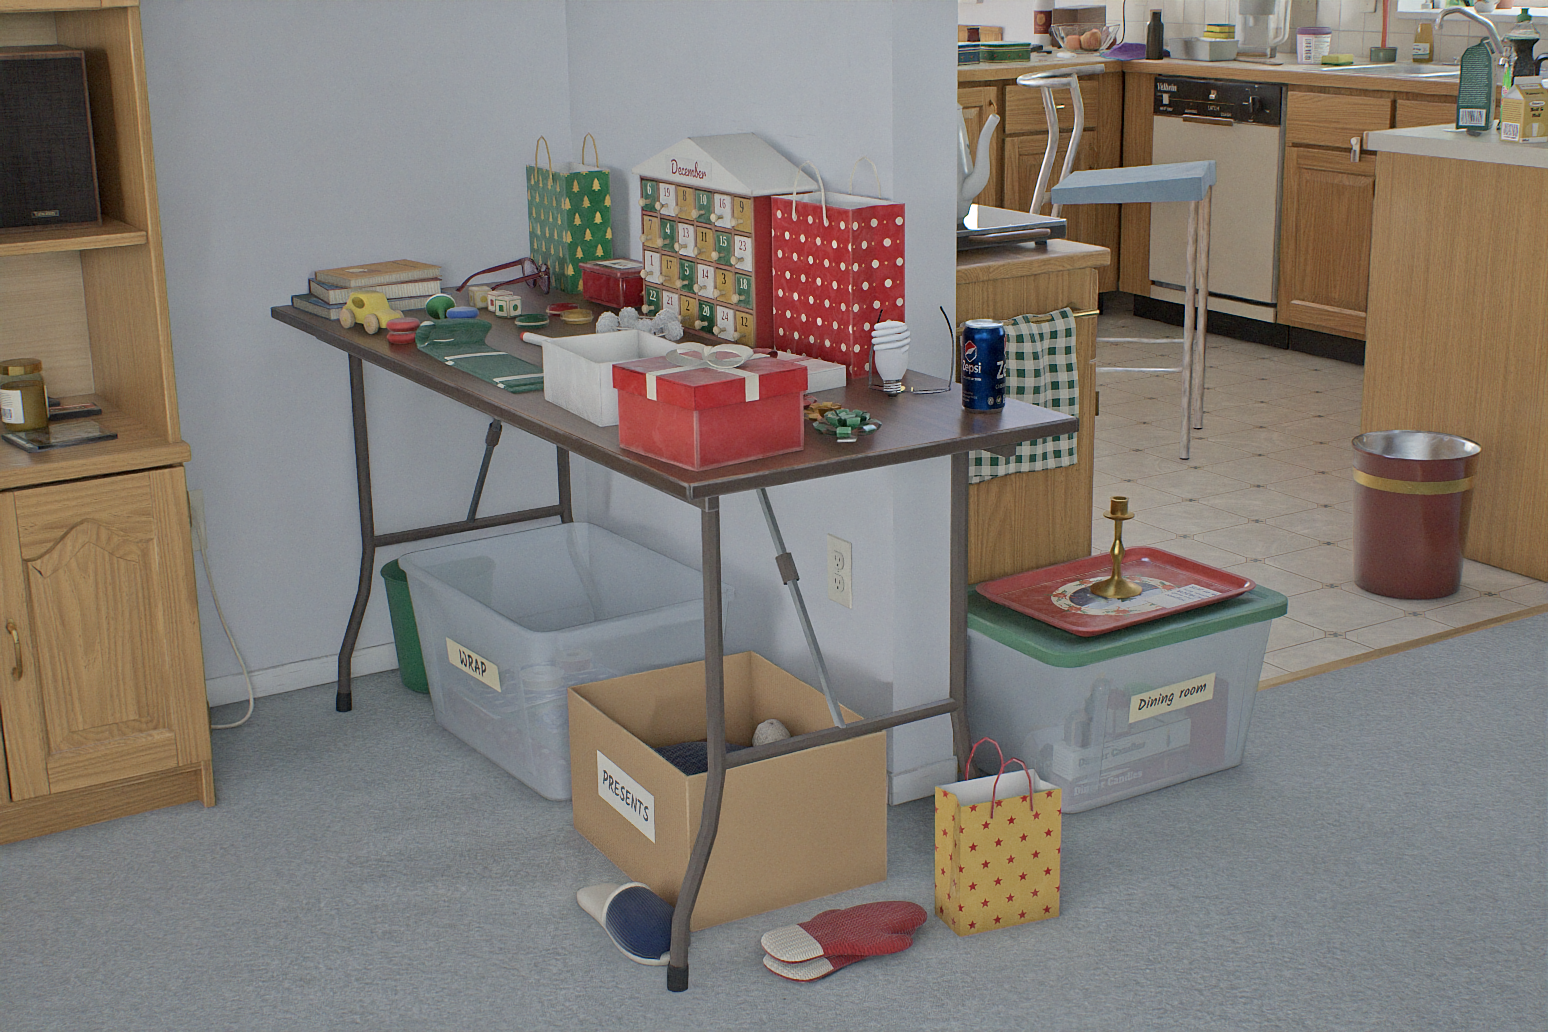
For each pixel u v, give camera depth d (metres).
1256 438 5.756
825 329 3.112
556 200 3.818
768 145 3.364
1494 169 4.423
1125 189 5.387
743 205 3.243
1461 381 4.587
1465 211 4.505
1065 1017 2.744
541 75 3.973
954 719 2.991
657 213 3.485
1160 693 3.371
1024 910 2.996
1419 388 4.691
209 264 3.716
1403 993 2.790
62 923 3.053
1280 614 3.446
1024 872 2.979
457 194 3.936
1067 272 3.572
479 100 3.917
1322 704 3.813
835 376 3.020
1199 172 5.389
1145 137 7.239
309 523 3.925
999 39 8.744
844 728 2.883
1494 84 4.671
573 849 3.268
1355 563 4.465
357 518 3.974
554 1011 2.782
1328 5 7.206
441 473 4.046
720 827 2.975
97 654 3.272
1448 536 4.339
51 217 3.212
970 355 2.830
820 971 2.849
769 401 2.621
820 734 2.863
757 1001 2.798
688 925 2.813
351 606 4.008
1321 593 4.435
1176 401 6.210
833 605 3.481
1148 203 7.278
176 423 3.276
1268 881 3.120
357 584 4.004
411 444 3.999
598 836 3.255
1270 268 6.799
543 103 3.988
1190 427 5.892
